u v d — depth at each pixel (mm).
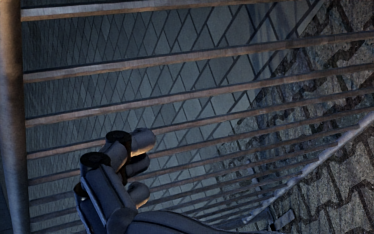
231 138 1087
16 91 582
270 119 2068
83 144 831
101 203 188
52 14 500
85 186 197
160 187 1236
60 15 506
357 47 1538
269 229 2305
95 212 206
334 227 1888
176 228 169
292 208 2107
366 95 1559
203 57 701
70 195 1030
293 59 1828
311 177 1931
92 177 197
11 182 831
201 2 579
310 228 2031
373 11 1443
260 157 2218
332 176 1817
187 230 169
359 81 1569
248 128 2241
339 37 815
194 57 693
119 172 232
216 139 1071
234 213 1949
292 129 1952
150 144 231
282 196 2151
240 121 2288
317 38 793
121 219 177
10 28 478
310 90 1792
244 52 733
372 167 1625
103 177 195
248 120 2222
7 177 818
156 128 893
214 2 587
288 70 1870
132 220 178
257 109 993
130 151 225
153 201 1341
